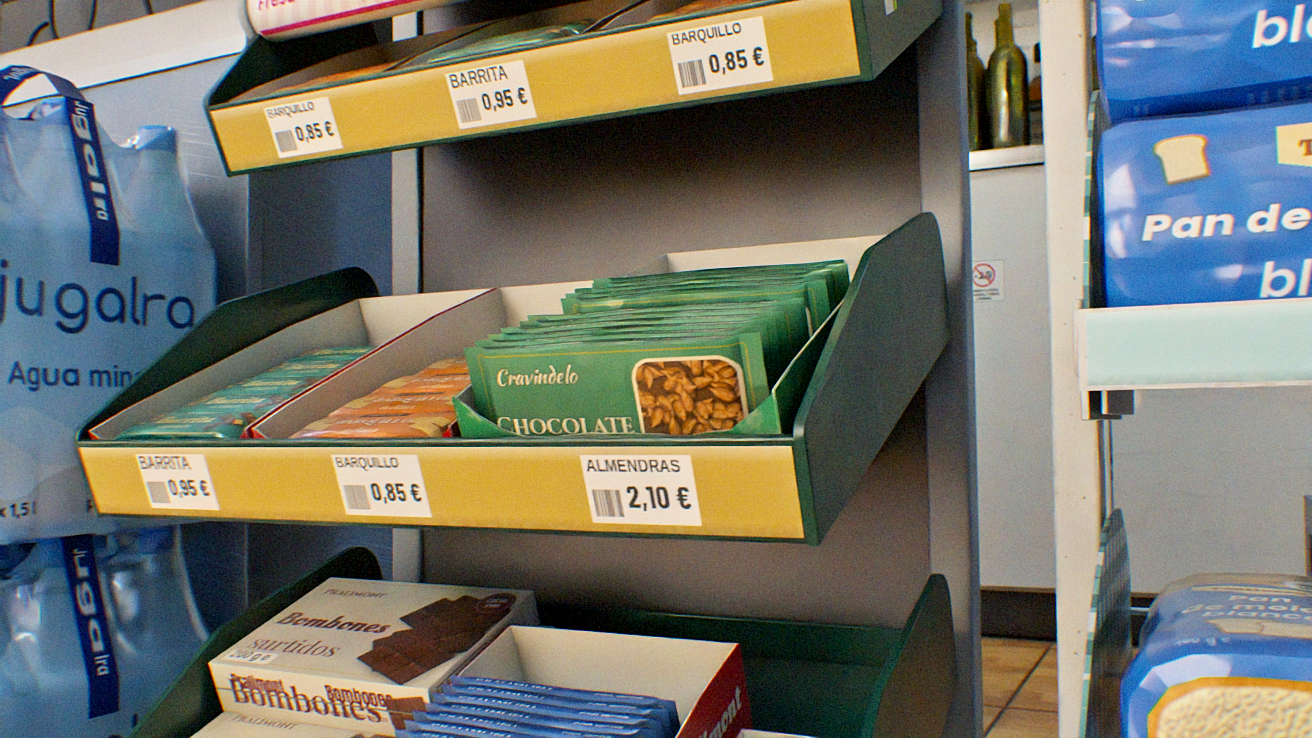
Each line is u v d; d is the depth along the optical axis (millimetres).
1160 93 540
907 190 802
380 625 789
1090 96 639
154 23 1015
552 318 612
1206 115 530
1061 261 629
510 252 950
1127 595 687
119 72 1027
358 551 930
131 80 1025
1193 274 518
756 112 855
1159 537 1934
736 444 505
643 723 618
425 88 724
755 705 760
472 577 956
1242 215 509
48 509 773
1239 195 511
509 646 764
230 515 662
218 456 650
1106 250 536
